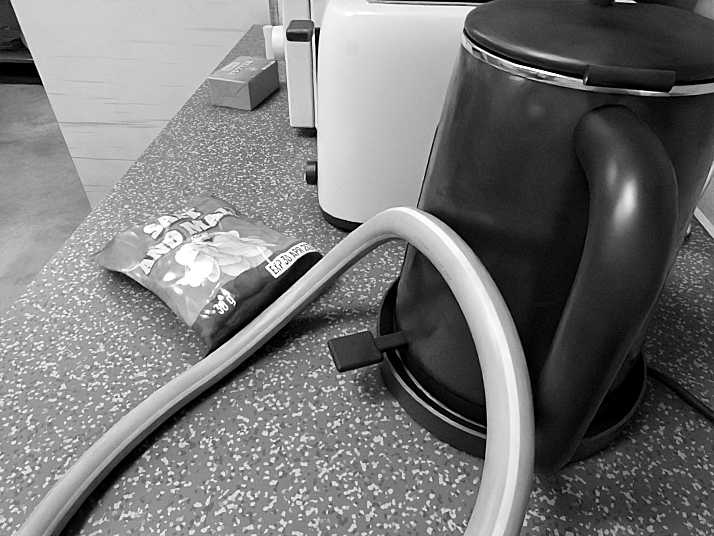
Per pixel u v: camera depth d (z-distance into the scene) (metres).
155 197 0.506
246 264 0.355
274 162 0.567
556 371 0.173
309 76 0.563
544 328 0.239
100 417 0.309
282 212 0.488
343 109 0.386
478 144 0.215
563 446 0.189
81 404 0.316
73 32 1.087
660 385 0.334
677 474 0.286
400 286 0.319
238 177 0.539
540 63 0.183
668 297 0.402
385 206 0.432
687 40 0.185
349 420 0.310
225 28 1.061
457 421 0.286
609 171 0.149
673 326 0.377
